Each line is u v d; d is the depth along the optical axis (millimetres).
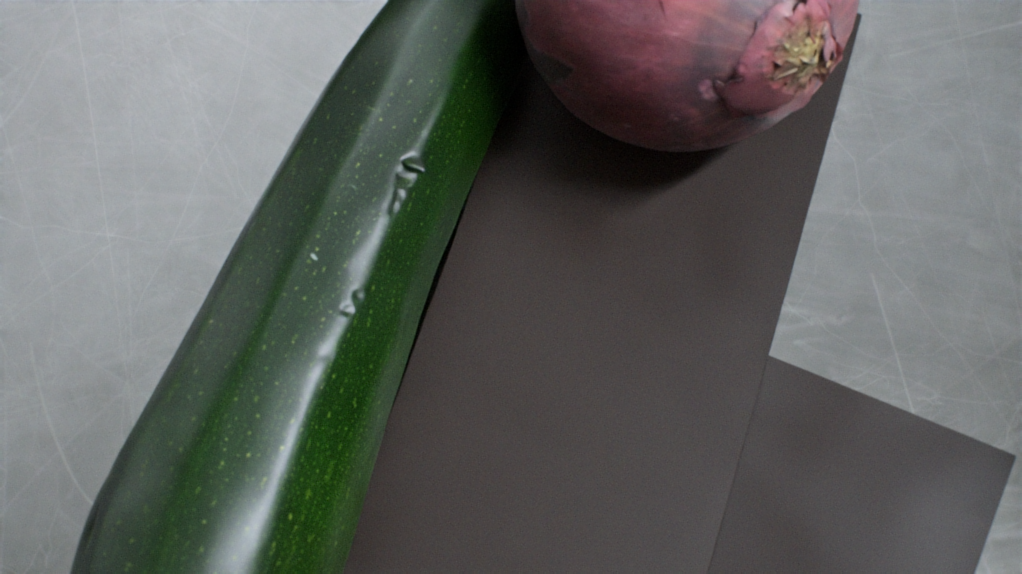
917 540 358
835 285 383
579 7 334
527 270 375
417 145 352
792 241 377
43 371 384
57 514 373
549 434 360
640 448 359
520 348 368
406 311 350
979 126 394
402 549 351
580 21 336
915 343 378
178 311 387
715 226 378
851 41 396
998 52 400
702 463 357
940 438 365
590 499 355
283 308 334
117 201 397
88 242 394
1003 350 376
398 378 352
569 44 341
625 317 370
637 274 374
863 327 380
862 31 403
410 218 349
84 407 381
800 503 362
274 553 318
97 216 396
